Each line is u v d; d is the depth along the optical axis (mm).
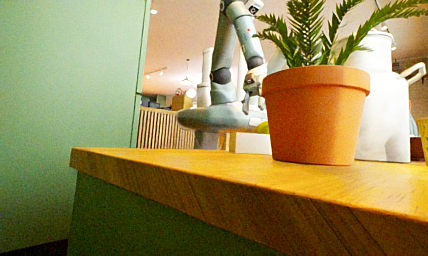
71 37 597
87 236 356
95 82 635
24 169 521
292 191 139
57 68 573
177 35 4692
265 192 148
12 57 512
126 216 283
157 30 4525
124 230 282
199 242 195
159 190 227
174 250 215
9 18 511
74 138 594
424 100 4834
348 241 114
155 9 3789
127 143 695
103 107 648
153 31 4578
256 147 597
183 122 1173
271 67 1338
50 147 557
